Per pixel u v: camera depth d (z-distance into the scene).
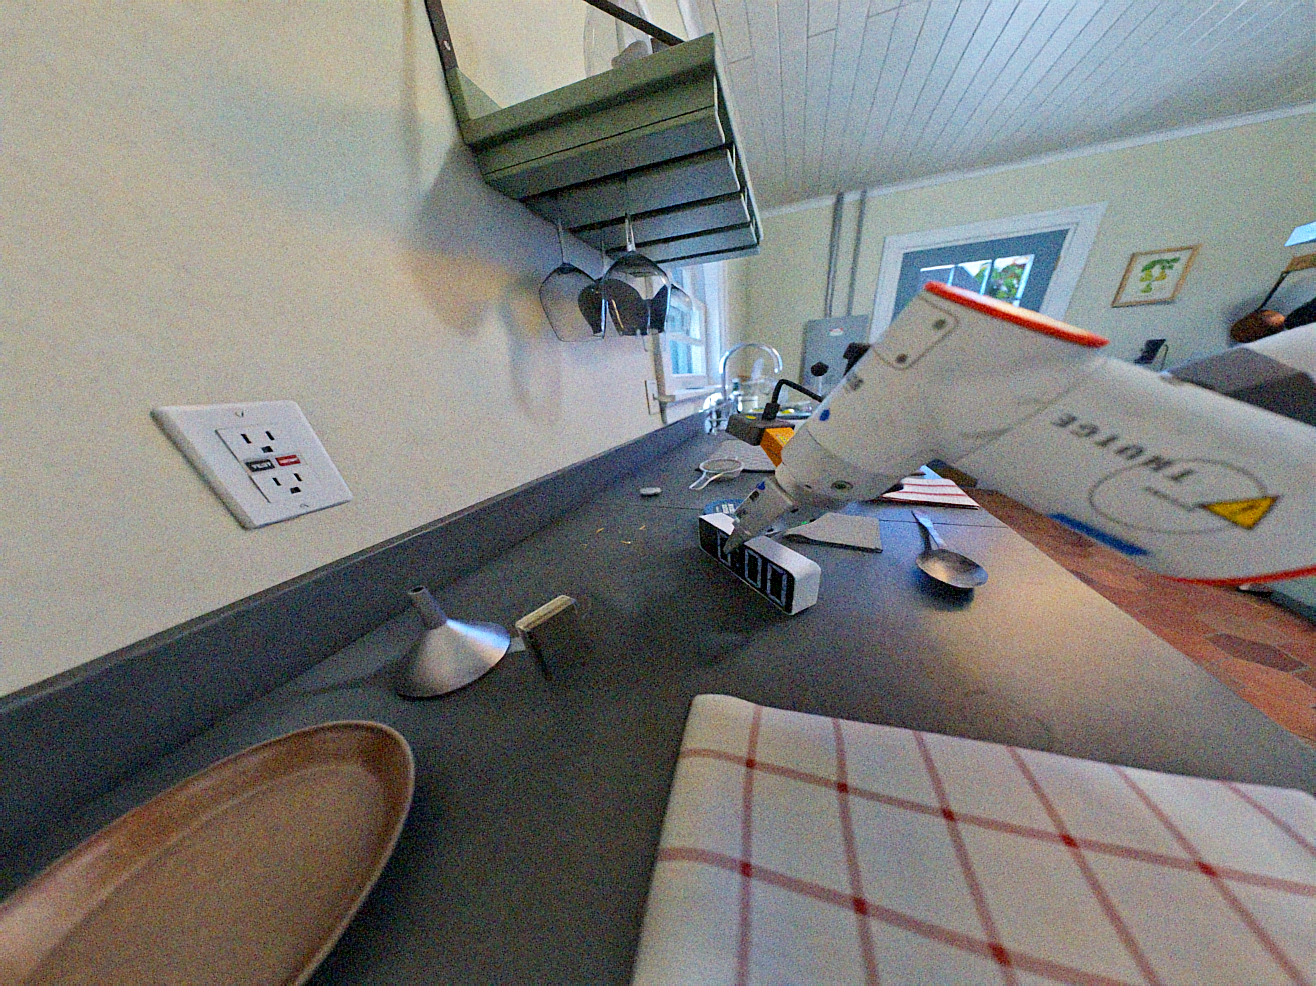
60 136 0.182
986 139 1.631
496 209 0.438
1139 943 0.123
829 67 1.193
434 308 0.372
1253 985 0.113
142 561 0.213
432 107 0.357
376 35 0.308
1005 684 0.229
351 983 0.127
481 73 0.406
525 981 0.125
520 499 0.480
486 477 0.451
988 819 0.158
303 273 0.273
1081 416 0.133
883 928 0.129
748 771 0.180
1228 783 0.167
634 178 0.428
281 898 0.147
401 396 0.347
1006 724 0.204
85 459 0.194
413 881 0.152
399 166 0.332
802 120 1.438
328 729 0.206
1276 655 1.078
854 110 1.399
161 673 0.209
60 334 0.185
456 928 0.138
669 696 0.234
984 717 0.208
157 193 0.210
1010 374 0.143
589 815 0.172
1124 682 0.225
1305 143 1.564
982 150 1.716
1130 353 2.050
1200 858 0.142
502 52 0.431
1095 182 1.786
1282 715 0.903
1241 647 1.114
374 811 0.176
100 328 0.195
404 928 0.139
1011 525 2.024
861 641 0.272
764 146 1.587
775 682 0.240
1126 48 1.188
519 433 0.500
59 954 0.135
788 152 1.641
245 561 0.254
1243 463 0.116
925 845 0.151
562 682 0.250
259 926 0.140
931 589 0.330
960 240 2.028
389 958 0.132
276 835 0.169
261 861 0.159
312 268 0.278
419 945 0.135
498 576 0.398
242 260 0.243
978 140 1.635
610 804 0.176
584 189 0.449
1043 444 0.142
